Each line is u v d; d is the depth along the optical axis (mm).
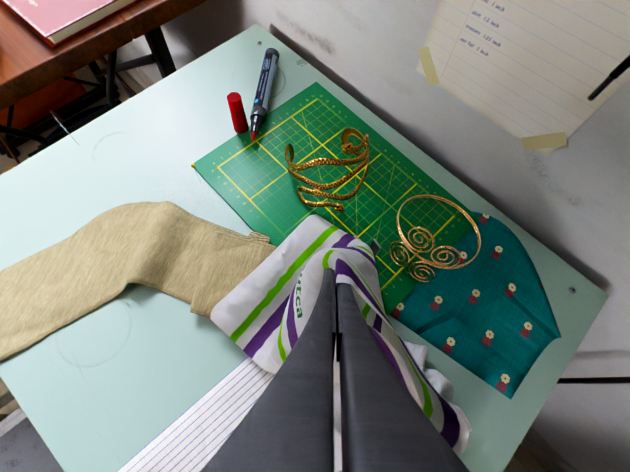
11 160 1152
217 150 368
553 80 267
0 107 350
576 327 322
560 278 341
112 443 263
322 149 378
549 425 665
